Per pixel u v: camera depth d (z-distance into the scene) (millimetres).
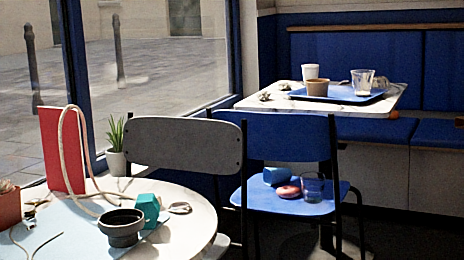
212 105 2917
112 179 1421
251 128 1803
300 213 1848
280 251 2516
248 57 3158
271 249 2584
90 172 1349
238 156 1649
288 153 1780
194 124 1738
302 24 3276
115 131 2002
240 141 1641
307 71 2518
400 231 2690
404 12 2997
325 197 1968
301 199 1969
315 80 2299
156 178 2251
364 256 2197
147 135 1809
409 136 2658
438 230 2677
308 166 2902
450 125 2752
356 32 3059
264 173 2152
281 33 3349
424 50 2965
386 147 2689
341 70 3140
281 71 3403
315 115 1704
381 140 2669
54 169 1348
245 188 1669
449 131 2650
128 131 1826
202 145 1728
